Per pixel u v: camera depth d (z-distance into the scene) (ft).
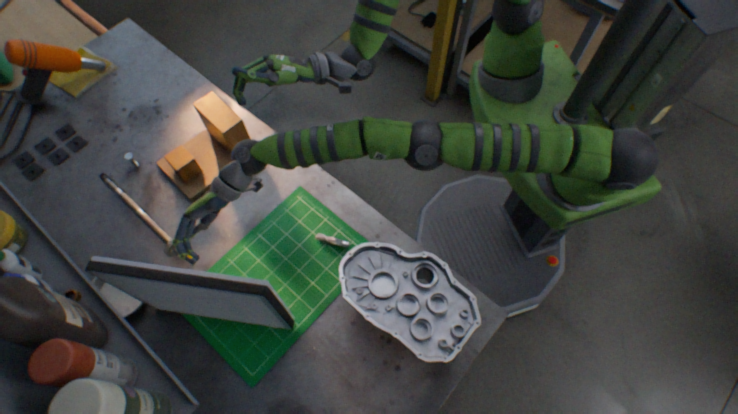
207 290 2.828
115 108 4.641
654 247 7.009
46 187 4.222
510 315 5.977
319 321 3.616
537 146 2.830
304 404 3.339
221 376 3.437
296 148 2.965
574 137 2.840
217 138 4.262
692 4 2.936
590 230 7.154
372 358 3.480
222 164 4.252
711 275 6.795
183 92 4.729
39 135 4.496
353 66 3.038
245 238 3.947
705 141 7.893
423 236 6.209
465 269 5.978
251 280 2.764
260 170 3.132
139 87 4.766
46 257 2.705
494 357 6.293
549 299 6.657
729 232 7.108
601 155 2.810
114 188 3.984
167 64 4.911
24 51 4.188
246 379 3.416
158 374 2.392
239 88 2.877
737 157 7.735
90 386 1.761
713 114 8.169
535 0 3.482
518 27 3.599
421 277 3.502
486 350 6.337
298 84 8.626
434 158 2.895
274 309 3.001
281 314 3.136
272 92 8.543
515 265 5.999
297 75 2.950
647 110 3.472
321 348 3.520
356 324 3.601
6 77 4.820
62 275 2.652
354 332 3.572
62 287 2.618
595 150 2.807
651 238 7.078
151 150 4.398
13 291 1.948
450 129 2.896
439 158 2.913
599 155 2.809
